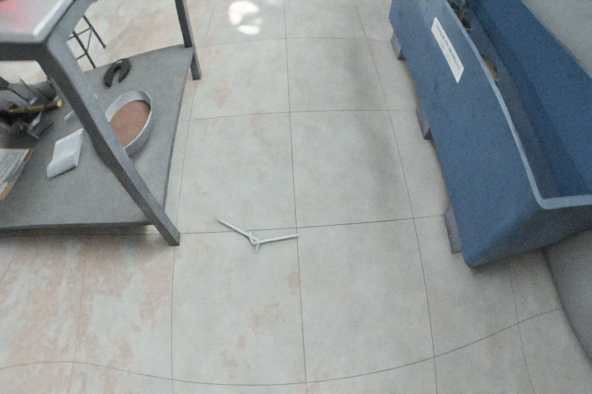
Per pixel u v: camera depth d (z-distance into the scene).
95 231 0.999
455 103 0.908
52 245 0.954
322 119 1.248
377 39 1.507
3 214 0.815
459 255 1.017
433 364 0.853
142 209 0.772
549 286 0.950
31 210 0.827
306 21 1.545
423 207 1.095
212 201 1.077
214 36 1.479
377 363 0.862
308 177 1.131
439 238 1.044
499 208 0.699
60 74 0.364
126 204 0.861
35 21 0.301
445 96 0.973
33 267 0.907
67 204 0.847
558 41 0.855
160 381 0.798
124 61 1.127
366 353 0.876
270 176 1.127
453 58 0.876
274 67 1.373
